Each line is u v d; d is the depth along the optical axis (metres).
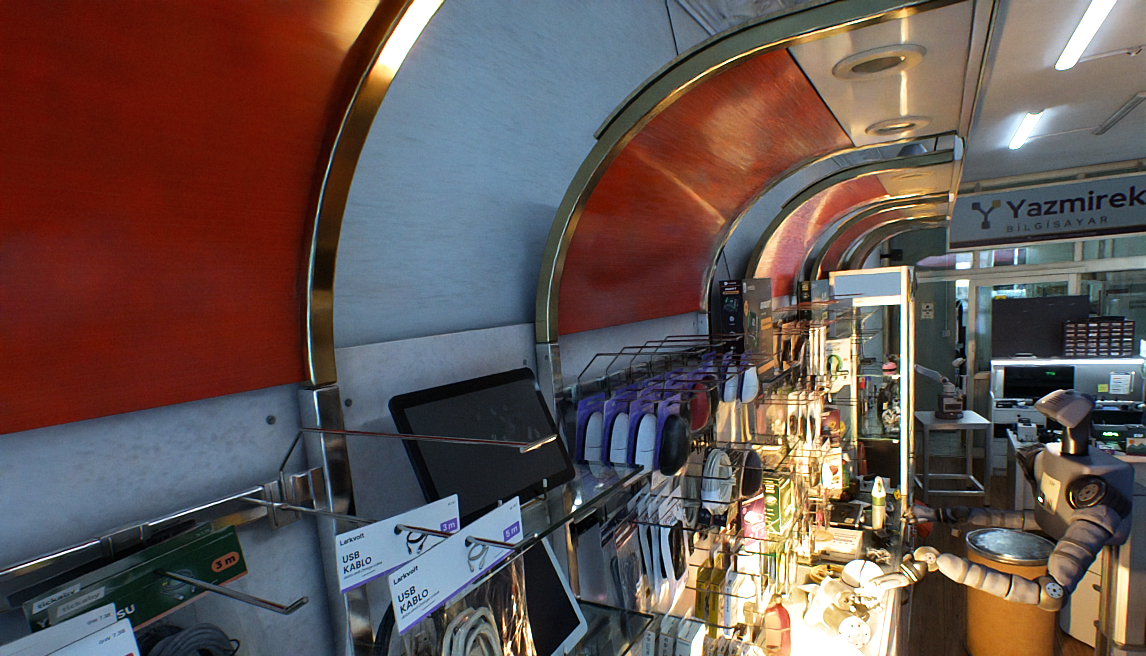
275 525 0.573
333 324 0.675
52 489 0.446
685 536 1.261
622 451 1.000
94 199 0.421
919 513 2.517
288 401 0.608
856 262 4.293
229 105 0.455
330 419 0.616
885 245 7.023
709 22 1.714
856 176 1.766
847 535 2.637
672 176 1.101
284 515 0.580
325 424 0.611
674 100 0.823
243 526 0.569
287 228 0.552
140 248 0.458
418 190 0.783
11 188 0.383
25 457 0.433
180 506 0.522
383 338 0.736
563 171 1.084
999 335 6.533
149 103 0.415
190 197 0.472
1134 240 7.633
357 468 0.681
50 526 0.446
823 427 2.778
